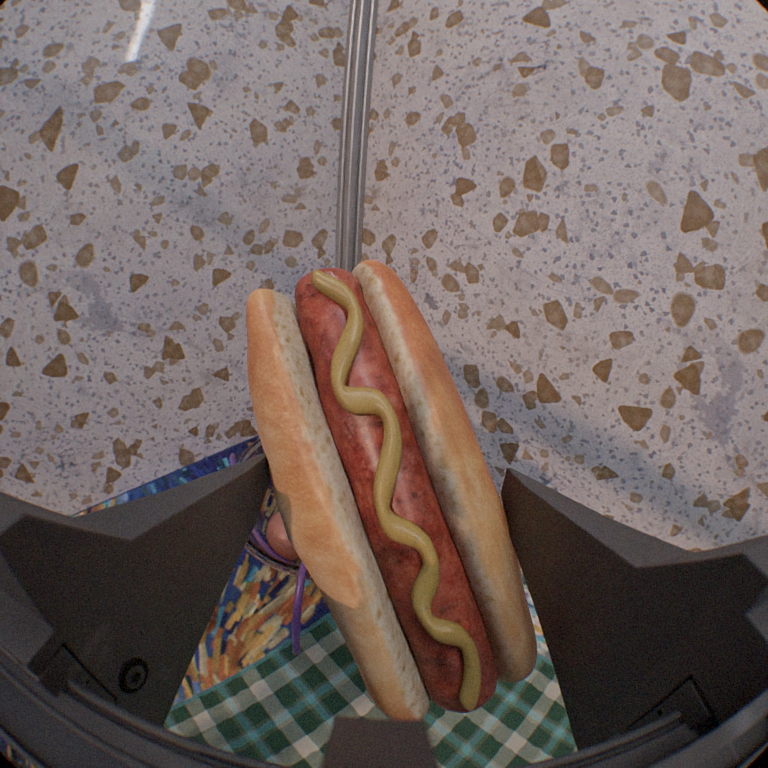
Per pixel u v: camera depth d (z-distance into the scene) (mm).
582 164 228
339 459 90
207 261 361
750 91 85
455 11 227
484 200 316
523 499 82
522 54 212
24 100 123
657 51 126
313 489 80
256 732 177
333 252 486
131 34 160
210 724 173
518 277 321
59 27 100
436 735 188
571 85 198
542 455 363
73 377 290
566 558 60
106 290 287
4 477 241
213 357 423
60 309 254
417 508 80
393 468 78
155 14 160
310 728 189
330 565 75
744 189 130
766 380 158
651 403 251
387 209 420
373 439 84
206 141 288
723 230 158
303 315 97
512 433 388
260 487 92
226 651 243
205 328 397
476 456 89
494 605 72
